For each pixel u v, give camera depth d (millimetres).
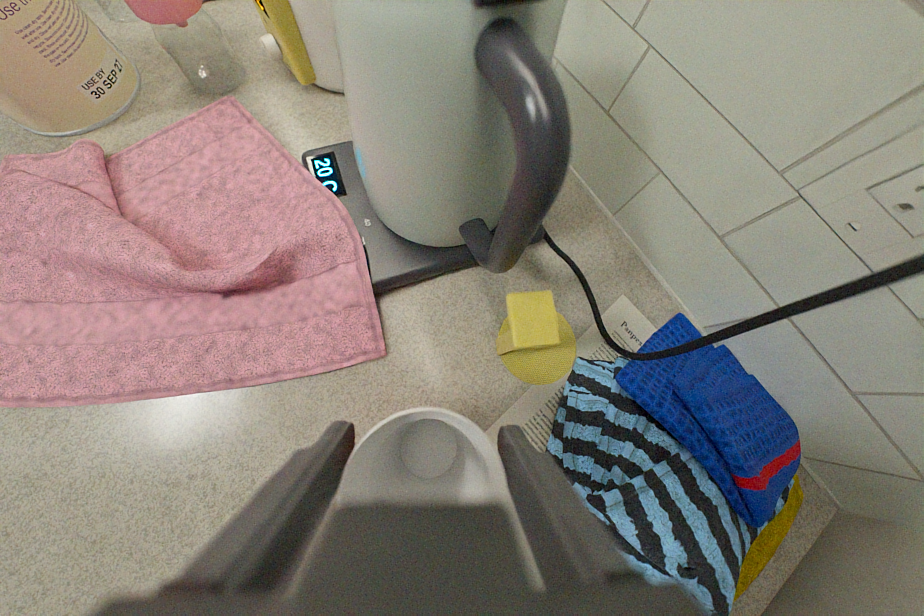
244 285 230
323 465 110
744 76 170
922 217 139
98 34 265
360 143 183
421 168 171
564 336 268
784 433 220
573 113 288
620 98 241
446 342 259
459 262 264
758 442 201
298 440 224
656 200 260
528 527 105
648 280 299
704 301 269
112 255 210
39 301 229
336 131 313
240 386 227
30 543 188
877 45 127
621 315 284
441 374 250
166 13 238
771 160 179
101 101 274
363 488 146
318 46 274
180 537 198
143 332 229
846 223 164
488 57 107
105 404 217
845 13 129
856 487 230
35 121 260
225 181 277
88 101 267
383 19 109
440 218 212
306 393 235
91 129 281
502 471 134
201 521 202
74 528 193
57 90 248
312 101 321
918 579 224
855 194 155
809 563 315
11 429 205
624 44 217
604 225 313
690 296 279
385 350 247
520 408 249
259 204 274
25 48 221
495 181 193
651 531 176
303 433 226
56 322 226
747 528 193
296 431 226
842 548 271
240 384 227
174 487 206
